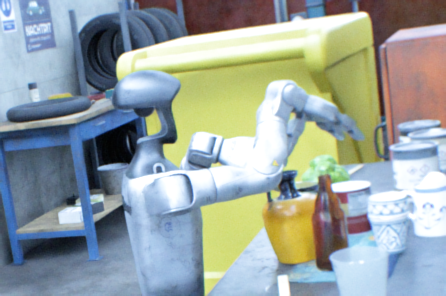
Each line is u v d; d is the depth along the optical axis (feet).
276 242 6.232
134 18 23.611
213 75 11.820
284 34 11.257
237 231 12.255
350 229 6.694
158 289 6.116
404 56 9.684
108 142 24.588
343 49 11.250
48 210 22.274
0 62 20.549
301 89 6.253
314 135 11.424
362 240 6.544
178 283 6.117
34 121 19.287
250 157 5.930
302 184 6.916
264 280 6.004
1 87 20.523
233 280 6.109
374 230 6.134
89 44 23.965
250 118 11.747
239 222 12.206
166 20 25.766
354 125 6.415
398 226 6.040
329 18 12.181
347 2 26.374
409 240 6.391
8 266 20.147
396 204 5.994
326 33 10.676
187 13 33.409
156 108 6.329
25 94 21.548
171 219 6.003
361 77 12.136
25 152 21.375
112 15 23.229
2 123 19.976
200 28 34.783
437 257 5.915
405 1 38.184
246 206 12.099
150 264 6.068
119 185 22.287
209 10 35.201
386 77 9.805
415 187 6.427
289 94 6.150
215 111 11.940
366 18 12.243
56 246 21.303
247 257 6.602
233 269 6.361
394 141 9.931
